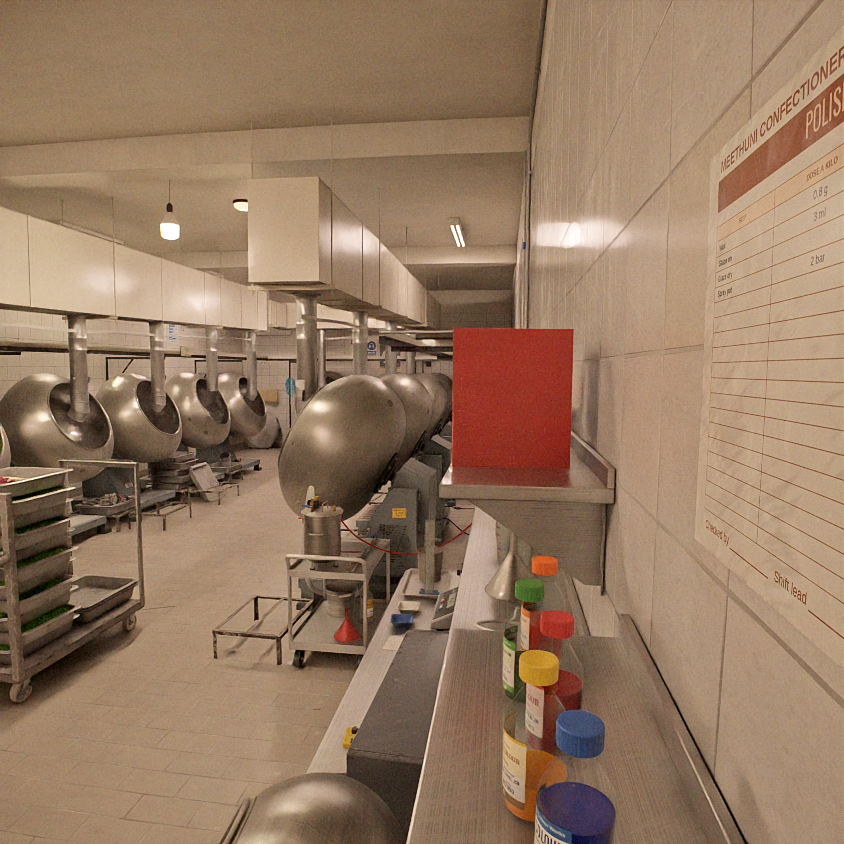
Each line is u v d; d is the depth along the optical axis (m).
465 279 11.514
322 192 4.086
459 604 1.233
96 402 6.393
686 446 0.519
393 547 4.555
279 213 4.039
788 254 0.326
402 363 13.403
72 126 4.212
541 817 0.347
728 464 0.410
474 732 0.530
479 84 3.606
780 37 0.342
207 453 10.222
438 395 8.154
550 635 0.494
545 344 0.991
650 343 0.653
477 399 1.007
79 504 6.692
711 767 0.434
